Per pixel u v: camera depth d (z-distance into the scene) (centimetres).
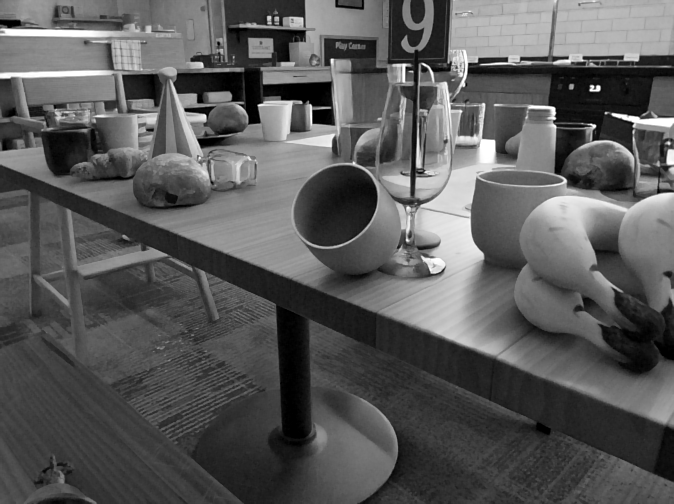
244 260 49.5
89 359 176.9
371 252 41.3
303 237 42.1
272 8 605.8
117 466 64.8
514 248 44.5
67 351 91.8
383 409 149.2
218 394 157.1
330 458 126.8
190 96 530.3
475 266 47.0
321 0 653.2
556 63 316.0
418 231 54.4
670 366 30.9
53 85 186.2
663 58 328.6
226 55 577.4
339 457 127.2
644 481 121.1
